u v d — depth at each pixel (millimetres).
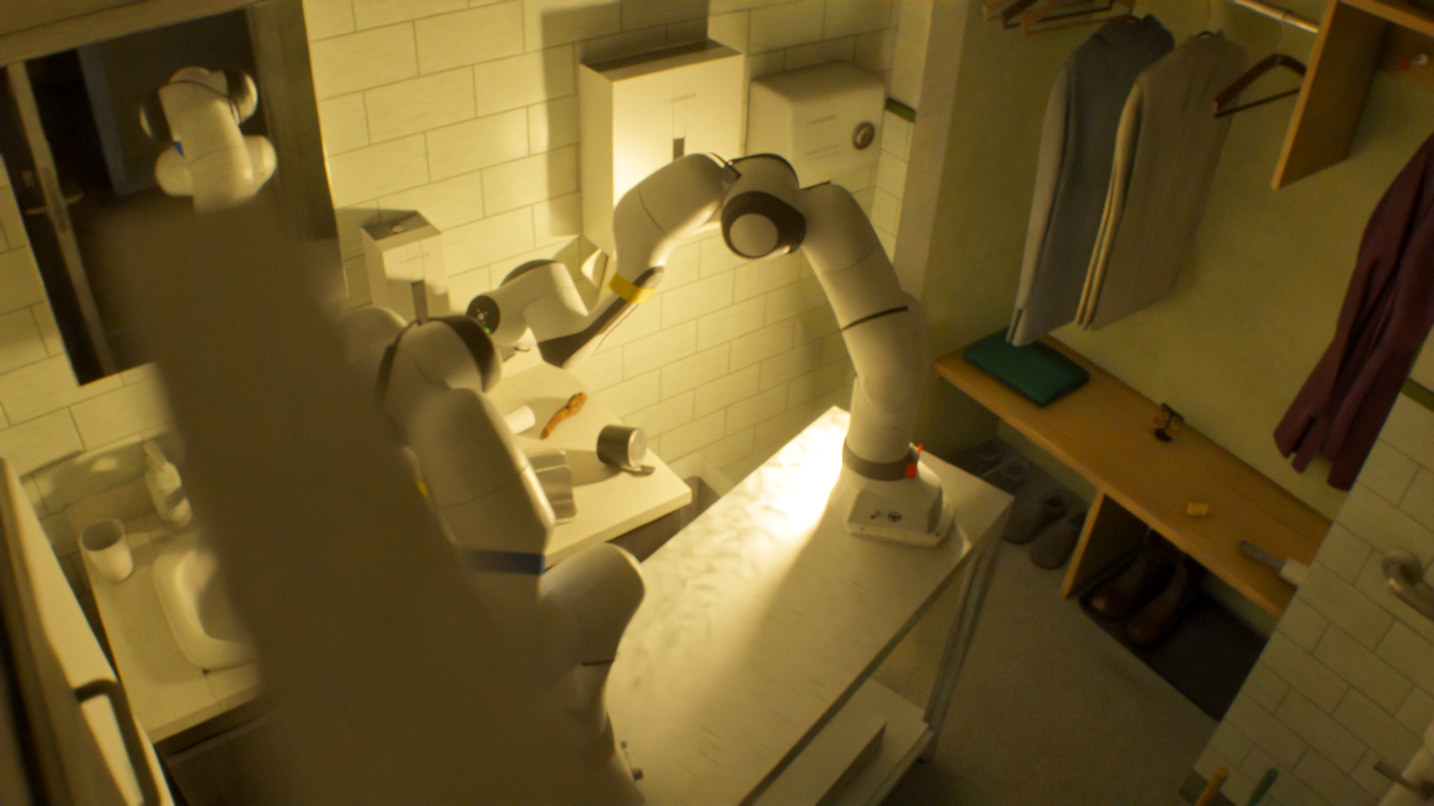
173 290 188
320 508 146
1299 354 2422
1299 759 2048
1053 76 2610
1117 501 2564
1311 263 2316
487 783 113
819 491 1946
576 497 1911
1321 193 2235
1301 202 2285
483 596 134
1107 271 2285
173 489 147
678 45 2004
